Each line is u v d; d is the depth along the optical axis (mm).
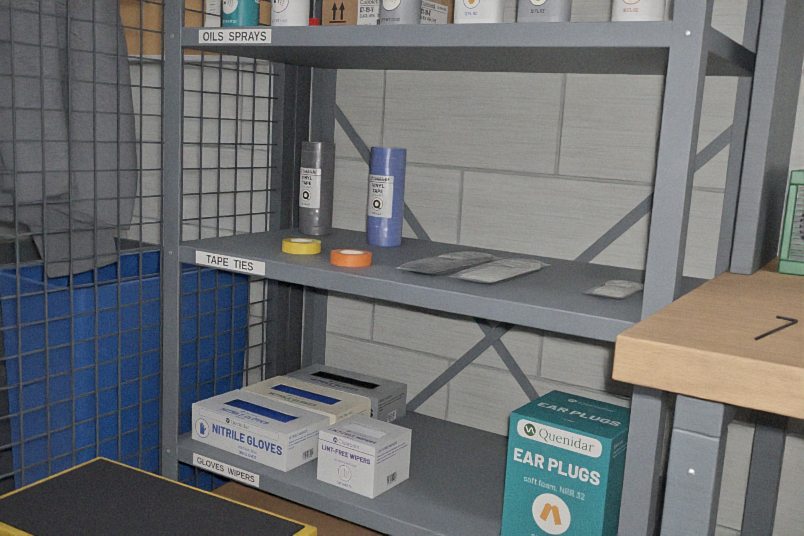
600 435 1175
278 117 1829
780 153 1256
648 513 1099
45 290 1387
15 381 1689
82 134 1426
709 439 793
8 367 1694
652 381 764
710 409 789
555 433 1212
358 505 1358
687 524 814
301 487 1415
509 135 1644
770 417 1350
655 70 1371
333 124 1843
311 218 1717
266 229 1844
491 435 1704
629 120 1518
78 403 1598
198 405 1577
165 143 1483
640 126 1509
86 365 1589
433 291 1234
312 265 1366
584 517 1200
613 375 783
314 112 1833
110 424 1663
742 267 1179
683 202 1029
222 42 1389
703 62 1015
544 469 1229
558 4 1159
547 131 1602
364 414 1655
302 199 1721
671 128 1026
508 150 1649
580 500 1200
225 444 1547
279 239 1637
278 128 1833
